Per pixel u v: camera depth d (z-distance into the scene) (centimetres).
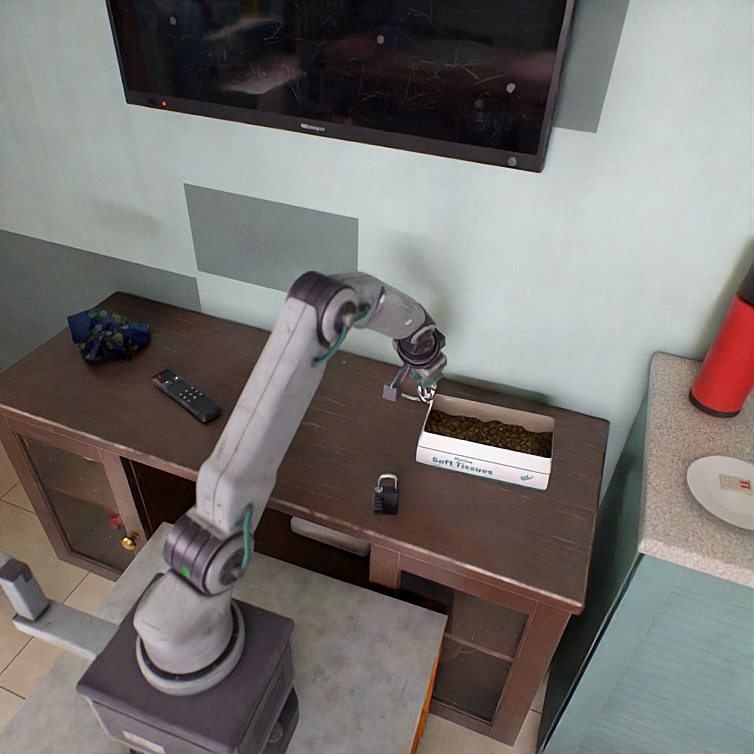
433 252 114.4
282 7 90.3
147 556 108.9
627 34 84.2
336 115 96.9
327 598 103.9
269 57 95.4
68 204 141.4
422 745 131.6
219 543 65.4
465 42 84.2
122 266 146.8
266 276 132.4
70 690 90.8
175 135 120.1
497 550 96.7
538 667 105.0
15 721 87.3
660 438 91.7
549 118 86.0
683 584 81.4
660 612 86.5
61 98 124.8
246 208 124.0
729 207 91.9
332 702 90.9
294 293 66.4
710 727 98.4
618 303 107.0
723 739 98.3
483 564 94.6
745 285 85.0
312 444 113.2
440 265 115.4
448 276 116.2
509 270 110.9
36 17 116.1
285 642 76.0
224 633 70.3
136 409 118.7
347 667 95.0
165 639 65.5
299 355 64.9
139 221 136.5
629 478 107.1
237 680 71.6
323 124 98.6
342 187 113.4
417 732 114.1
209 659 69.5
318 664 95.2
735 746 98.8
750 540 77.8
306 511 101.6
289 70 95.4
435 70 87.7
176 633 65.6
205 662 69.3
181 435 113.8
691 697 95.1
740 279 97.3
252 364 130.9
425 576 101.7
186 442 112.4
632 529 92.3
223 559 65.6
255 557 109.6
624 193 96.2
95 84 119.9
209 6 94.2
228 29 95.2
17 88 127.4
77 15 112.7
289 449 112.0
